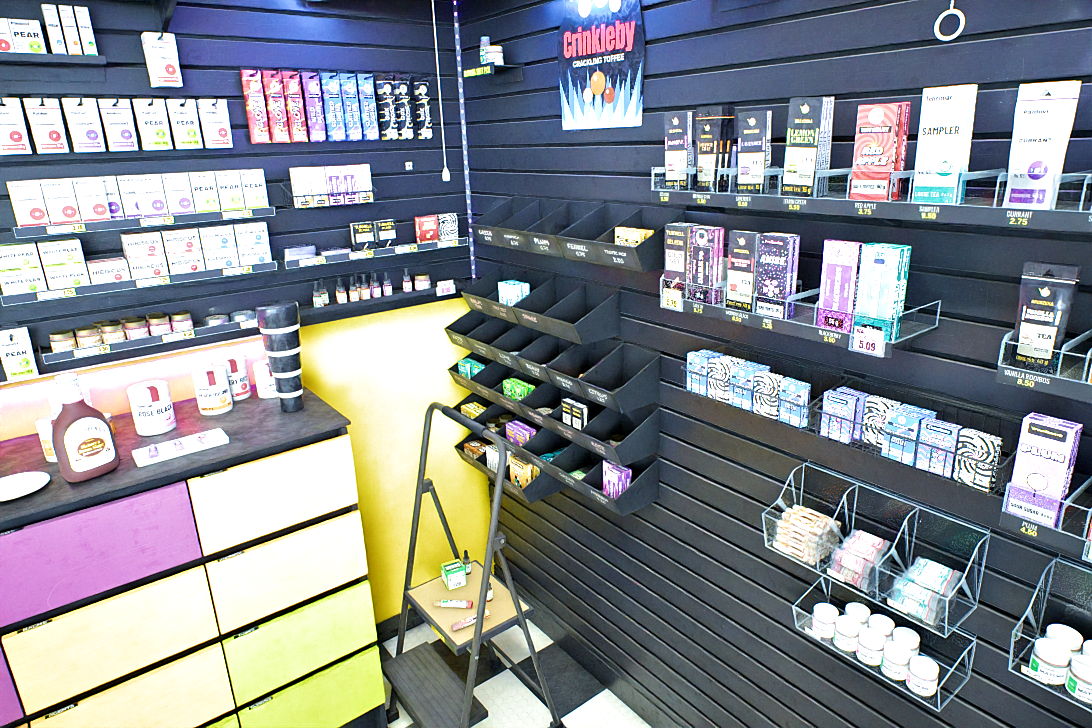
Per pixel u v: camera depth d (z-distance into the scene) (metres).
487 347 2.205
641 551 2.064
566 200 1.993
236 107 1.903
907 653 1.322
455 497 2.697
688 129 1.429
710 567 1.842
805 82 1.339
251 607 1.761
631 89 1.697
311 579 1.848
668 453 1.877
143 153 1.793
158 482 1.598
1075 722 1.212
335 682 1.968
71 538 1.474
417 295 2.260
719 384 1.499
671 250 1.489
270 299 2.074
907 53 1.182
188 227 1.870
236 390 1.973
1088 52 0.990
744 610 1.775
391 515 2.533
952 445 1.128
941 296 1.223
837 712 1.606
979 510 1.249
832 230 1.360
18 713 1.486
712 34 1.486
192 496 1.609
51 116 1.626
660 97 1.634
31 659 1.478
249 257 1.935
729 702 1.896
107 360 1.847
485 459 2.467
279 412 1.884
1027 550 1.199
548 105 1.967
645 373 1.798
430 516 2.643
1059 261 1.072
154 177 1.749
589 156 1.875
